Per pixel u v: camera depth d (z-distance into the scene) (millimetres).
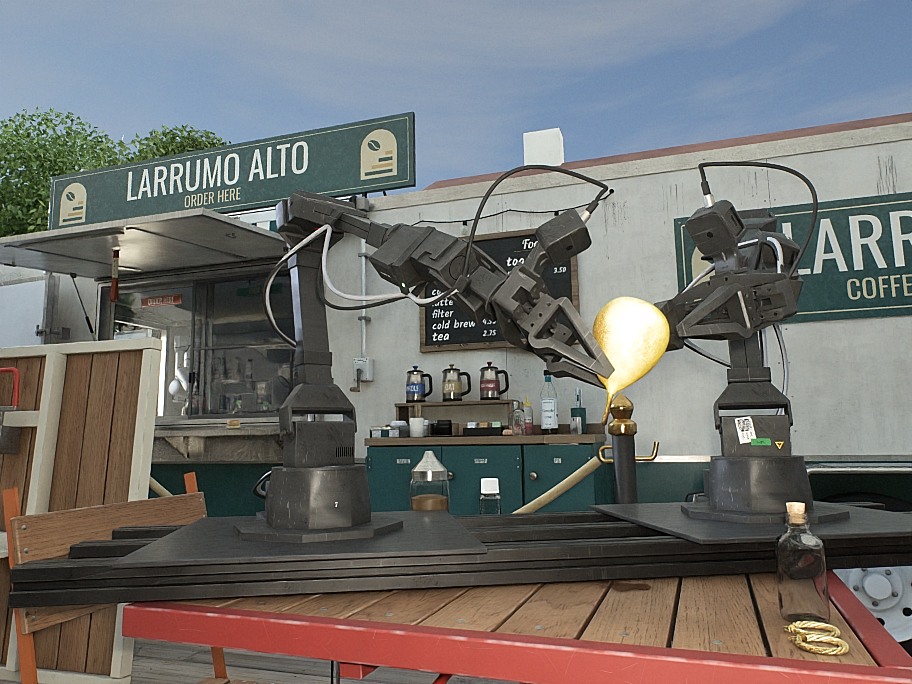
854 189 2861
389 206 3565
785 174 2957
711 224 703
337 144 3769
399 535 811
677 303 753
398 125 3658
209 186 4022
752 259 810
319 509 817
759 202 2977
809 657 493
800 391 2827
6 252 3274
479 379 3288
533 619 607
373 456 2922
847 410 2763
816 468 2503
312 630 602
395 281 749
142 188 4190
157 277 3958
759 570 779
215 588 701
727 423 967
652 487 2966
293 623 610
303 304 925
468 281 674
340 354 3552
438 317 3384
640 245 3120
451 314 3364
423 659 563
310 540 770
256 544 761
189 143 11643
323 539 776
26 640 915
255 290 3803
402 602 677
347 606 665
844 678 457
